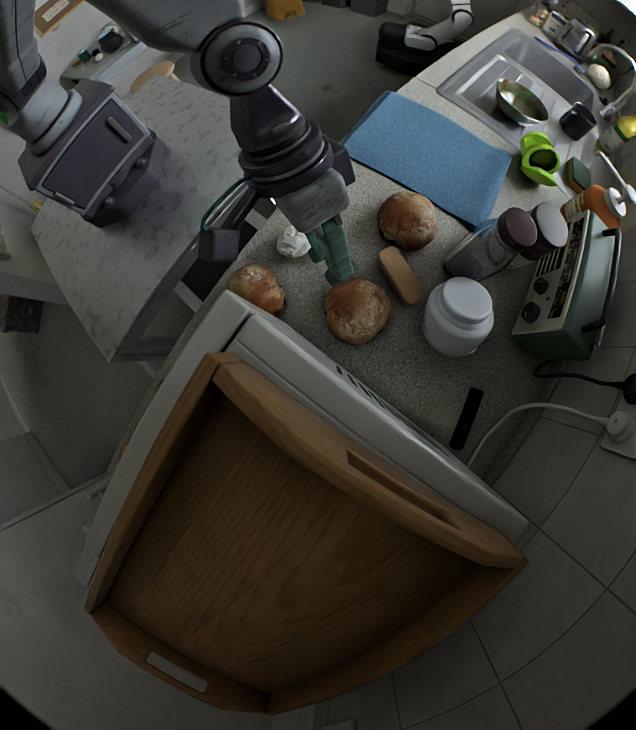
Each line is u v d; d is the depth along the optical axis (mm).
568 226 344
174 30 68
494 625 182
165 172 438
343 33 1408
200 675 157
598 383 275
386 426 183
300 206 179
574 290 293
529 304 371
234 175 429
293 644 171
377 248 448
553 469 295
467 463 430
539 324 346
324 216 196
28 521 286
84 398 1419
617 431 199
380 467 159
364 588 171
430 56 1193
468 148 438
